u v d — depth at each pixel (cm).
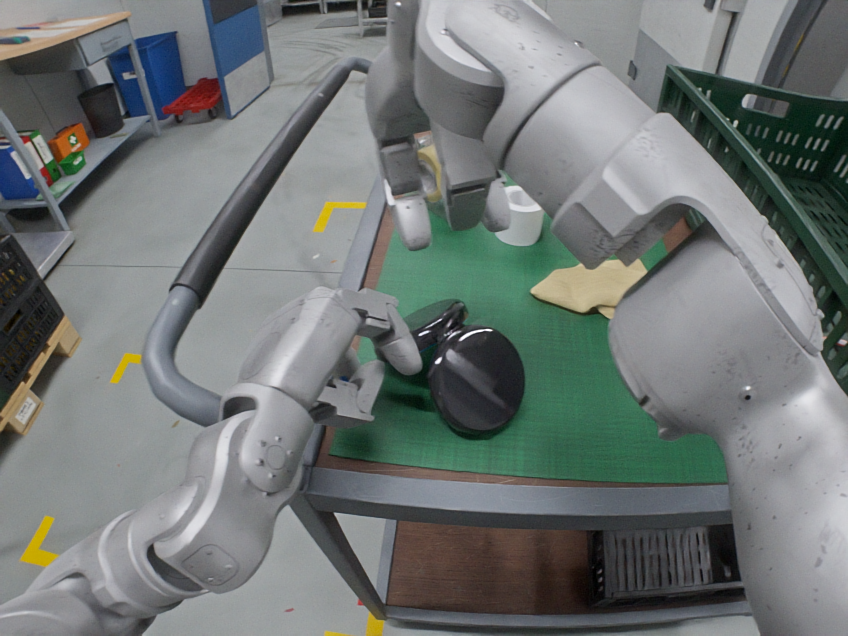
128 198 237.0
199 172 250.1
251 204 40.8
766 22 146.5
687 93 57.2
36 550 107.0
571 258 55.6
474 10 14.9
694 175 13.3
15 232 223.7
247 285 183.3
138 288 184.2
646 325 15.2
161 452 132.8
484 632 100.4
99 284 187.1
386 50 23.9
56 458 128.1
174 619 98.7
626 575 89.6
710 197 13.0
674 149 13.5
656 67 244.7
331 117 291.5
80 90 261.3
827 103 60.9
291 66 379.9
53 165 219.8
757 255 12.3
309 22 517.5
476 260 55.3
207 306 175.8
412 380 44.0
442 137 24.3
